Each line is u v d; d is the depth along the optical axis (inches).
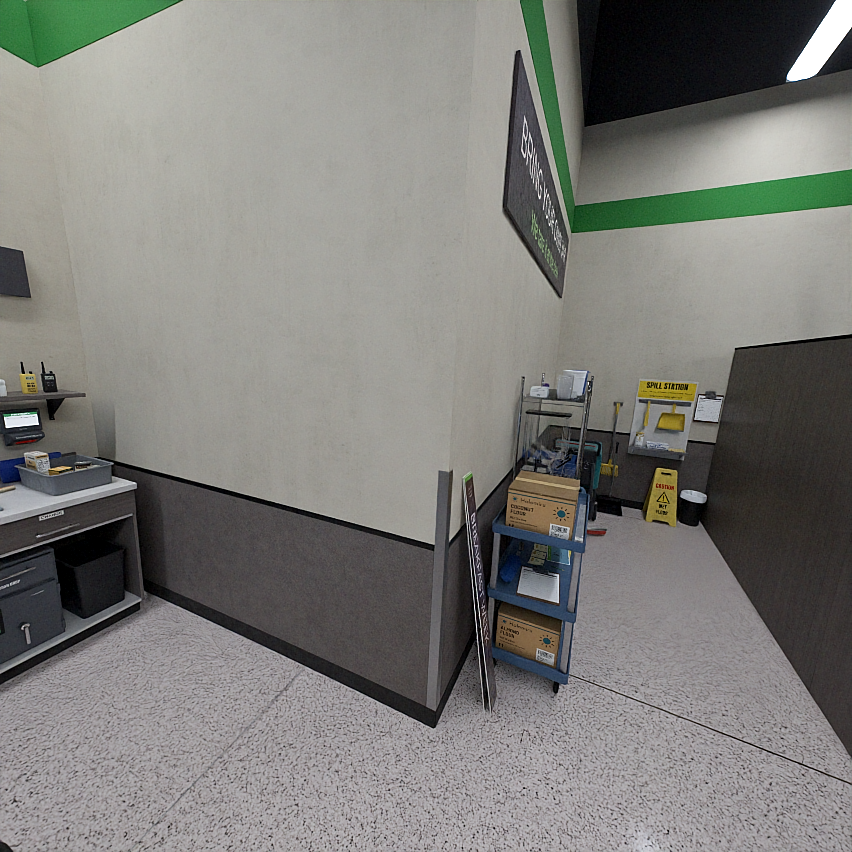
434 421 61.81
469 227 57.20
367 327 64.25
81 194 90.68
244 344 76.96
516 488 75.52
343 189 61.94
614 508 184.31
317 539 77.11
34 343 92.99
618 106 163.51
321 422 71.87
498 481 98.86
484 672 76.72
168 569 101.67
